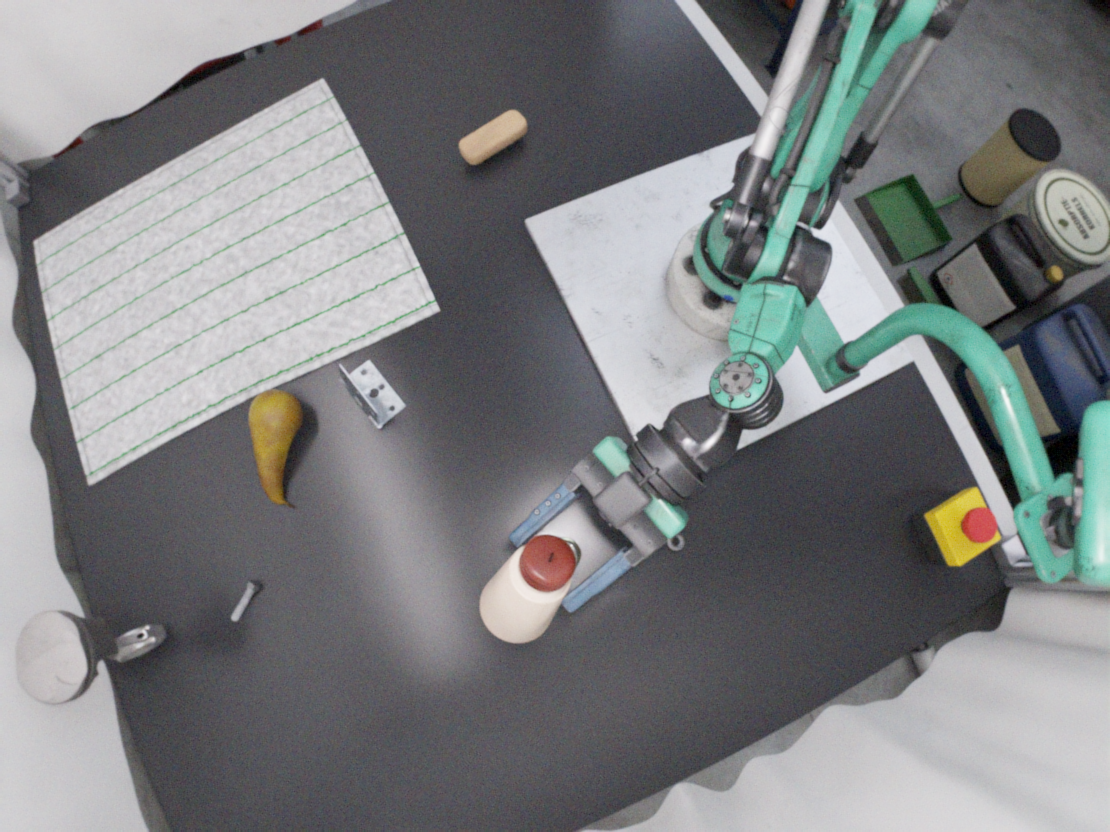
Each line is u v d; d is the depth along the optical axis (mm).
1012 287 1322
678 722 614
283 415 632
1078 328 1207
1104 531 229
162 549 652
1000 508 665
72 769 514
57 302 718
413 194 750
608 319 695
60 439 681
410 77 793
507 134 731
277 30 801
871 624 635
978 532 579
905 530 658
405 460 676
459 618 639
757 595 643
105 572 645
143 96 781
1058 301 1597
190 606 638
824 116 347
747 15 1817
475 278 724
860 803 443
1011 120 1416
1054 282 1270
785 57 322
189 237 736
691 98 785
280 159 760
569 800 596
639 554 383
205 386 691
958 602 638
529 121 775
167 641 629
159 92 794
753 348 369
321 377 697
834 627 635
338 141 765
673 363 683
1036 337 1215
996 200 1623
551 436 682
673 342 689
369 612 639
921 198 1640
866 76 364
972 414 1508
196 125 781
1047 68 1809
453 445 680
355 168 755
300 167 757
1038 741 398
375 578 648
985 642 581
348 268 723
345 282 719
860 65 379
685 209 727
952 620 634
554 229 720
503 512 664
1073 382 1176
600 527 660
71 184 764
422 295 715
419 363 701
